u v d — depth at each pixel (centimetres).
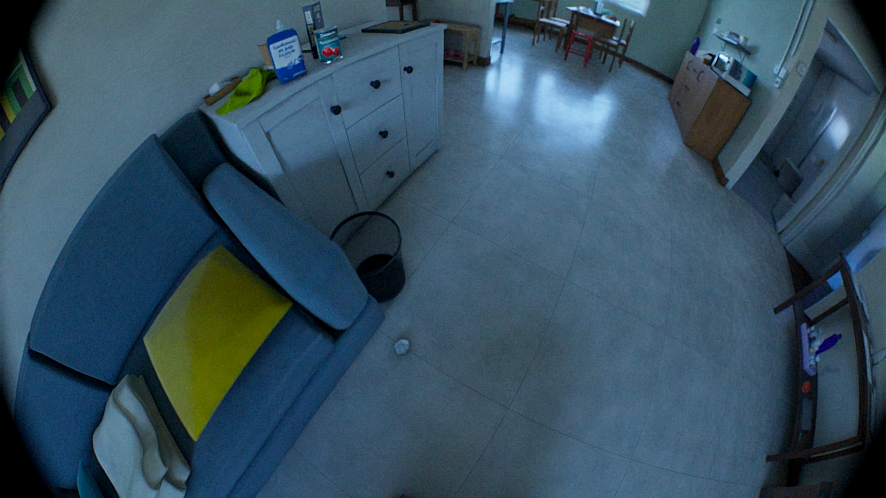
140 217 39.8
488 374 88.1
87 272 23.9
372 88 83.4
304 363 54.1
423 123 125.7
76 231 20.0
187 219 56.0
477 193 137.0
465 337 95.9
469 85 215.6
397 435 74.9
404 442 73.6
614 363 87.9
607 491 58.3
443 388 85.1
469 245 119.0
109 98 25.3
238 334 42.5
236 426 38.4
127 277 38.2
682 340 90.1
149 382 37.3
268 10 61.8
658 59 318.0
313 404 62.9
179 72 46.2
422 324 98.5
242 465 38.8
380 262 112.8
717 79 125.9
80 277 21.4
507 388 85.0
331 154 84.0
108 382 28.1
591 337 94.8
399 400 82.1
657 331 94.0
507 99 201.6
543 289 107.2
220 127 60.1
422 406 81.3
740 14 97.3
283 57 51.5
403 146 119.4
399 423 77.4
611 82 263.1
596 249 118.8
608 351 91.0
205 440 34.1
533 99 205.1
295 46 51.4
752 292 100.4
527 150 160.2
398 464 68.9
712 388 73.8
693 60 179.7
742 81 107.1
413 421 78.1
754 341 81.9
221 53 57.0
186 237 57.6
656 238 123.7
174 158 51.5
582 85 240.1
